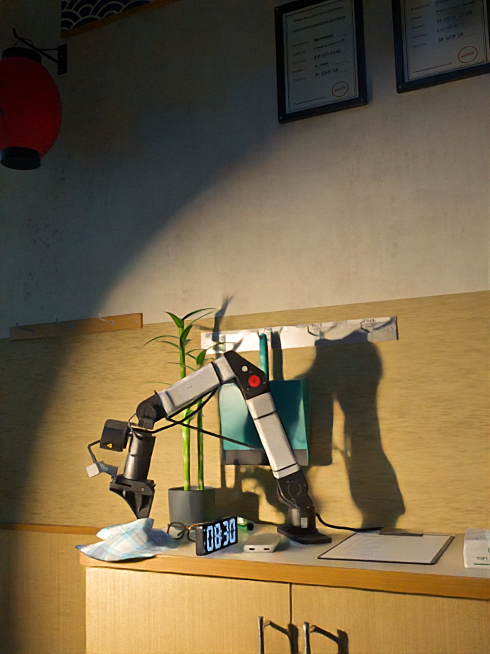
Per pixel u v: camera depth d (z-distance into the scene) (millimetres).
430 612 1261
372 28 1885
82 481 2172
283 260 1938
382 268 1811
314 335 1846
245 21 2065
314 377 1865
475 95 1746
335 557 1400
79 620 2106
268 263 1957
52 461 2231
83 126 2305
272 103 1999
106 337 2182
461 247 1727
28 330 2285
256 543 1511
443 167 1765
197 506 1802
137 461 1627
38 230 2350
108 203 2229
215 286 2026
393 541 1556
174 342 2070
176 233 2103
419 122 1803
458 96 1765
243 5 2074
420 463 1722
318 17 1955
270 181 1979
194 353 2036
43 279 2320
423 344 1746
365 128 1867
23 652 2188
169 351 2075
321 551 1488
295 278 1917
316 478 1836
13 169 2428
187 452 1847
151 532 1653
